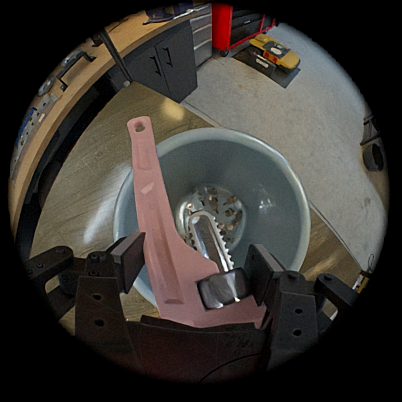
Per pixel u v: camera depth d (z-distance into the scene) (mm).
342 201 1246
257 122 1348
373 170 1139
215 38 1146
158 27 470
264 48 1200
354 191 1244
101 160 521
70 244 500
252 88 1383
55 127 469
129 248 74
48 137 463
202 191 494
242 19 914
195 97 1395
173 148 237
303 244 211
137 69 675
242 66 1416
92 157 524
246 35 1224
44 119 452
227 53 1415
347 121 1313
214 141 241
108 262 56
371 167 1134
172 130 517
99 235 498
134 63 623
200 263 91
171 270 92
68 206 514
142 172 131
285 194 250
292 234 240
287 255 236
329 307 428
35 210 928
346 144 1291
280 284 54
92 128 536
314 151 1303
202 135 231
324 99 1348
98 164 520
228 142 239
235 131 229
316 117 1332
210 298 79
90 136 533
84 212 508
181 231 487
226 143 244
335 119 1322
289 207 248
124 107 536
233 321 71
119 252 68
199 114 1376
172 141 231
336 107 1334
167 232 102
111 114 537
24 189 450
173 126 518
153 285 84
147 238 100
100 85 815
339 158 1284
